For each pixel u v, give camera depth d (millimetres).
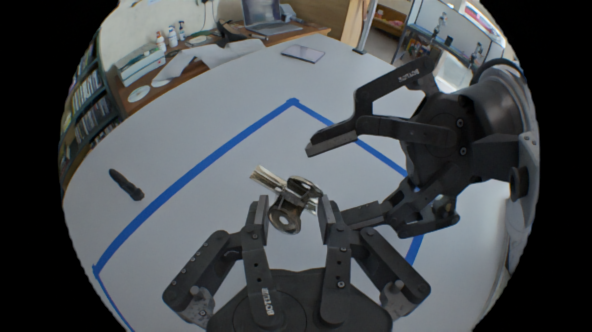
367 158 424
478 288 239
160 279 223
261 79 563
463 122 101
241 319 62
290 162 392
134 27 634
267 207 144
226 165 369
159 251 251
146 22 687
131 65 597
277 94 523
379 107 554
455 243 316
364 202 358
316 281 83
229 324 59
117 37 564
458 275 270
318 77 608
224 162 372
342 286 73
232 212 315
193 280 75
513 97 66
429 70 96
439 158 114
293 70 618
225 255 105
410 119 123
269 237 299
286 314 66
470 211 368
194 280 75
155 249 251
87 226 218
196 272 80
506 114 71
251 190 345
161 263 240
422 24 2456
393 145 462
